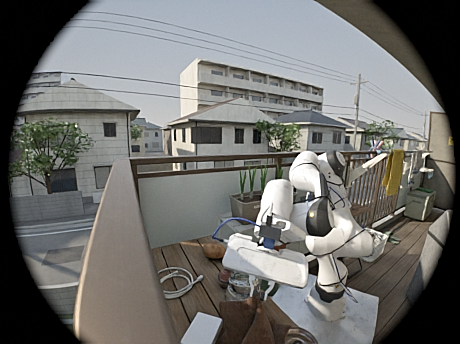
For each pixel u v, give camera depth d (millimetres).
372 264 1873
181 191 1103
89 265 161
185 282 689
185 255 867
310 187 677
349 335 640
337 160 777
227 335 437
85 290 131
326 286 720
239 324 418
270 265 441
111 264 166
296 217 537
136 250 191
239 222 1099
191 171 1100
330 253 674
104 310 117
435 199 3276
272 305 593
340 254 679
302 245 1763
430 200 2830
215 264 801
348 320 712
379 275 1695
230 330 428
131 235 220
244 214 1049
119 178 503
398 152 1637
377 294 1460
